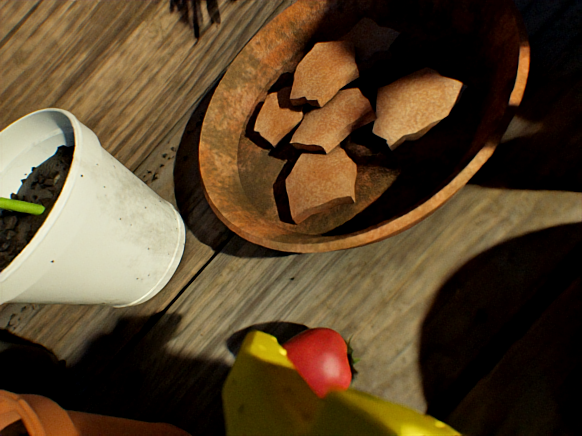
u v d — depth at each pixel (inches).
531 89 6.27
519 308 5.14
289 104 7.84
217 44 9.92
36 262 5.59
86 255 6.25
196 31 9.44
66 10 7.79
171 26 9.04
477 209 5.87
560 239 5.24
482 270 5.50
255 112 8.76
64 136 7.49
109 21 8.28
